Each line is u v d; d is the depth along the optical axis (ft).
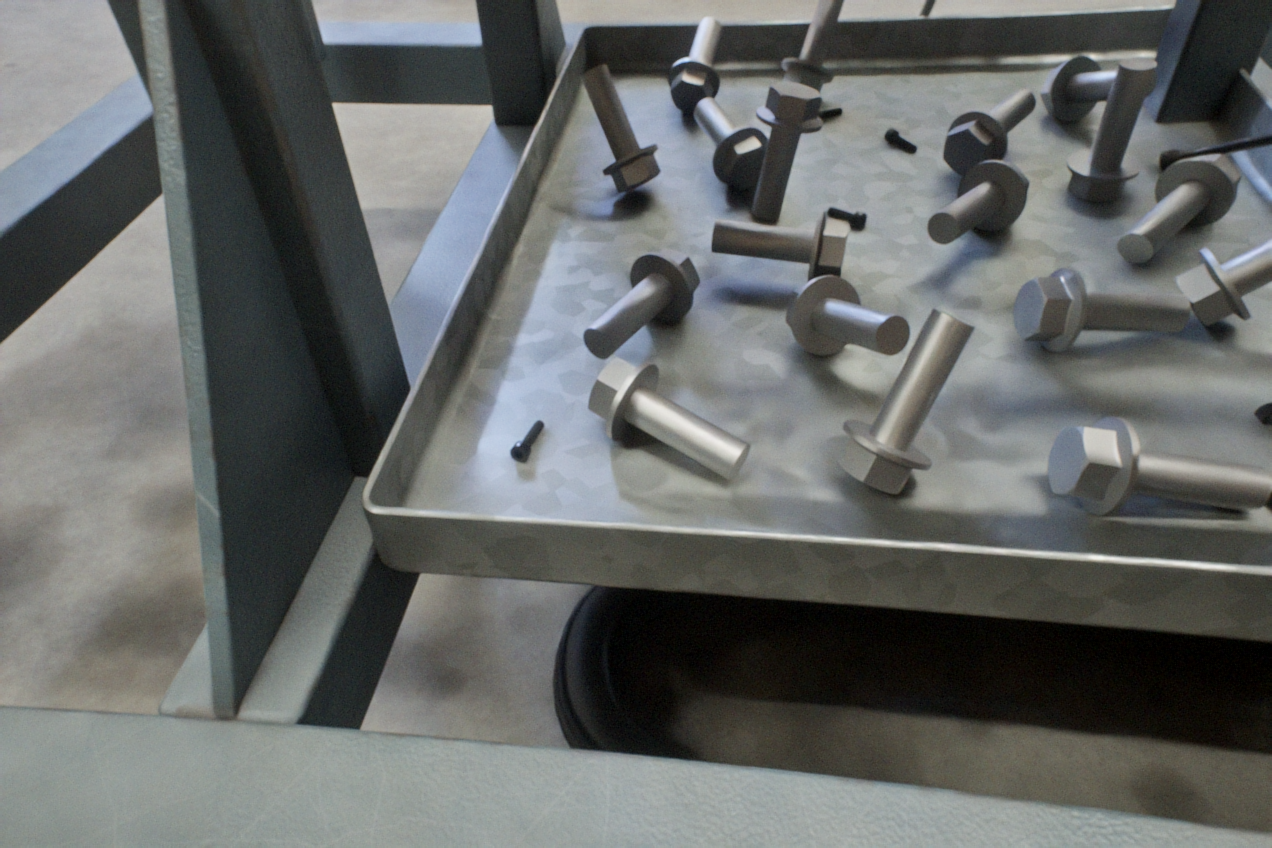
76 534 2.158
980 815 0.885
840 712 1.717
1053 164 1.769
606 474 1.218
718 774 0.925
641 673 1.798
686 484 1.196
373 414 1.191
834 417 1.277
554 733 1.714
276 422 1.051
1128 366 1.324
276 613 1.075
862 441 1.102
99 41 4.571
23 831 0.929
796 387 1.329
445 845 0.888
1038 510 1.134
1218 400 1.263
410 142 3.633
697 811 0.898
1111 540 1.095
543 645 1.857
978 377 1.324
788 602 1.905
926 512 1.140
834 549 0.996
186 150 0.873
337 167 1.060
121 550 2.113
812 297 1.339
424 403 1.247
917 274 1.526
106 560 2.093
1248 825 1.549
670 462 1.228
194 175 0.886
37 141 3.755
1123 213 1.625
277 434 1.055
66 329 2.778
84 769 0.971
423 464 1.242
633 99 2.111
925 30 2.114
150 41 0.850
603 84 1.704
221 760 0.967
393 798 0.925
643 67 2.237
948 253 1.567
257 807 0.928
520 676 1.807
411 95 2.590
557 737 1.707
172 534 2.141
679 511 1.162
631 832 0.887
